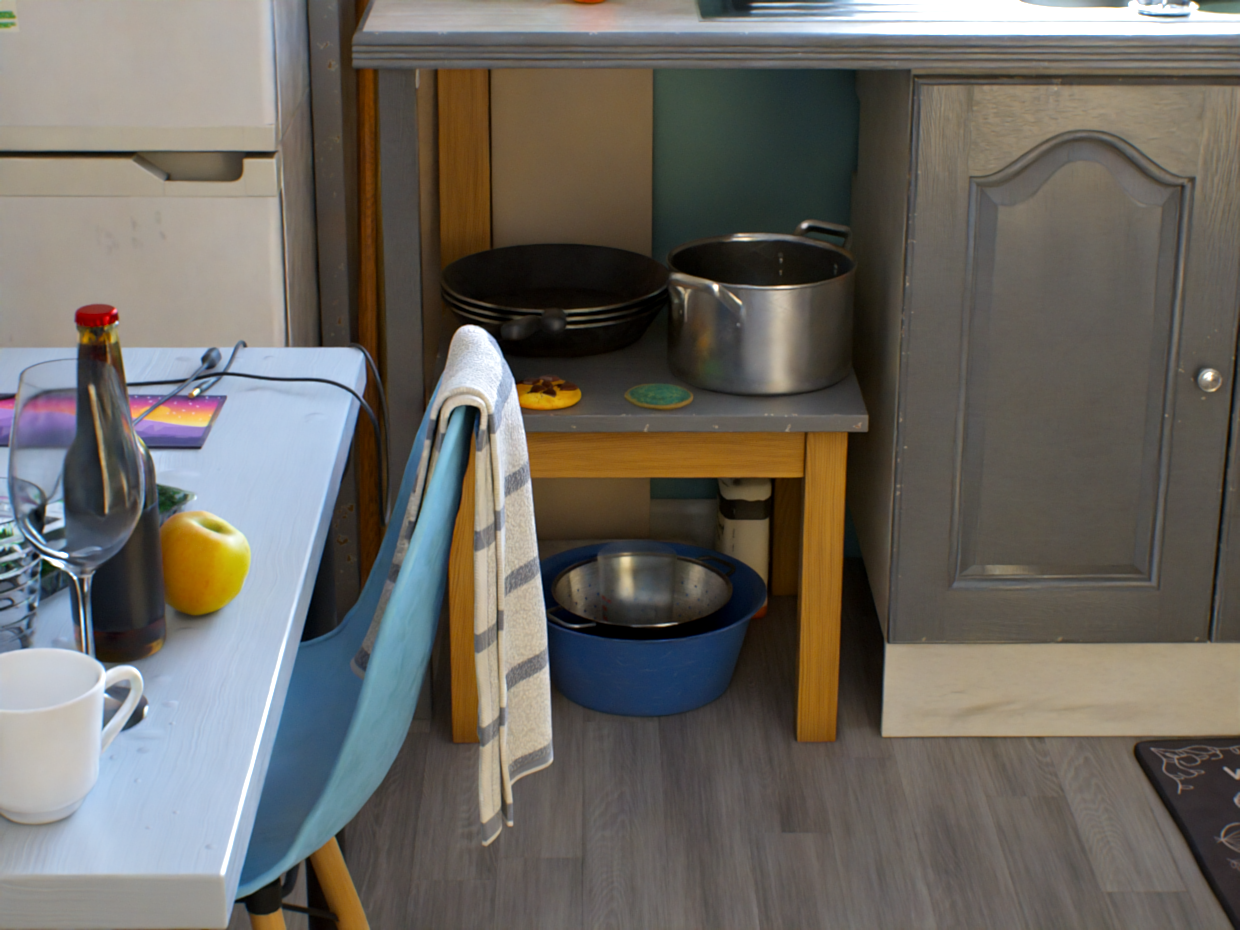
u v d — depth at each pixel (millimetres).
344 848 2386
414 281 2991
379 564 2217
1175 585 3060
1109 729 3162
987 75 2845
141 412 2088
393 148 2933
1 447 2017
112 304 2871
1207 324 2941
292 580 1769
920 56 2806
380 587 2207
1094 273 2917
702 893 2802
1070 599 3065
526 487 2003
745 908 2772
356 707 1844
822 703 3127
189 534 1675
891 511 3041
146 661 1643
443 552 1926
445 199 3469
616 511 3624
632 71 3433
